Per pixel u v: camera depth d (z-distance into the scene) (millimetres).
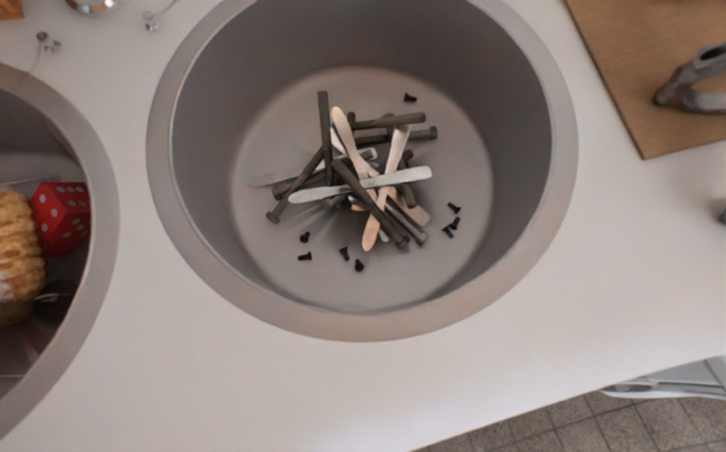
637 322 409
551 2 518
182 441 383
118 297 421
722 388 471
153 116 477
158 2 523
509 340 405
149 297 420
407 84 666
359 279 580
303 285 577
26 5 521
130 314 416
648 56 488
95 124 476
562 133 466
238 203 612
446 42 583
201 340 408
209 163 562
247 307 415
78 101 485
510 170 567
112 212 445
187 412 390
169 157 461
